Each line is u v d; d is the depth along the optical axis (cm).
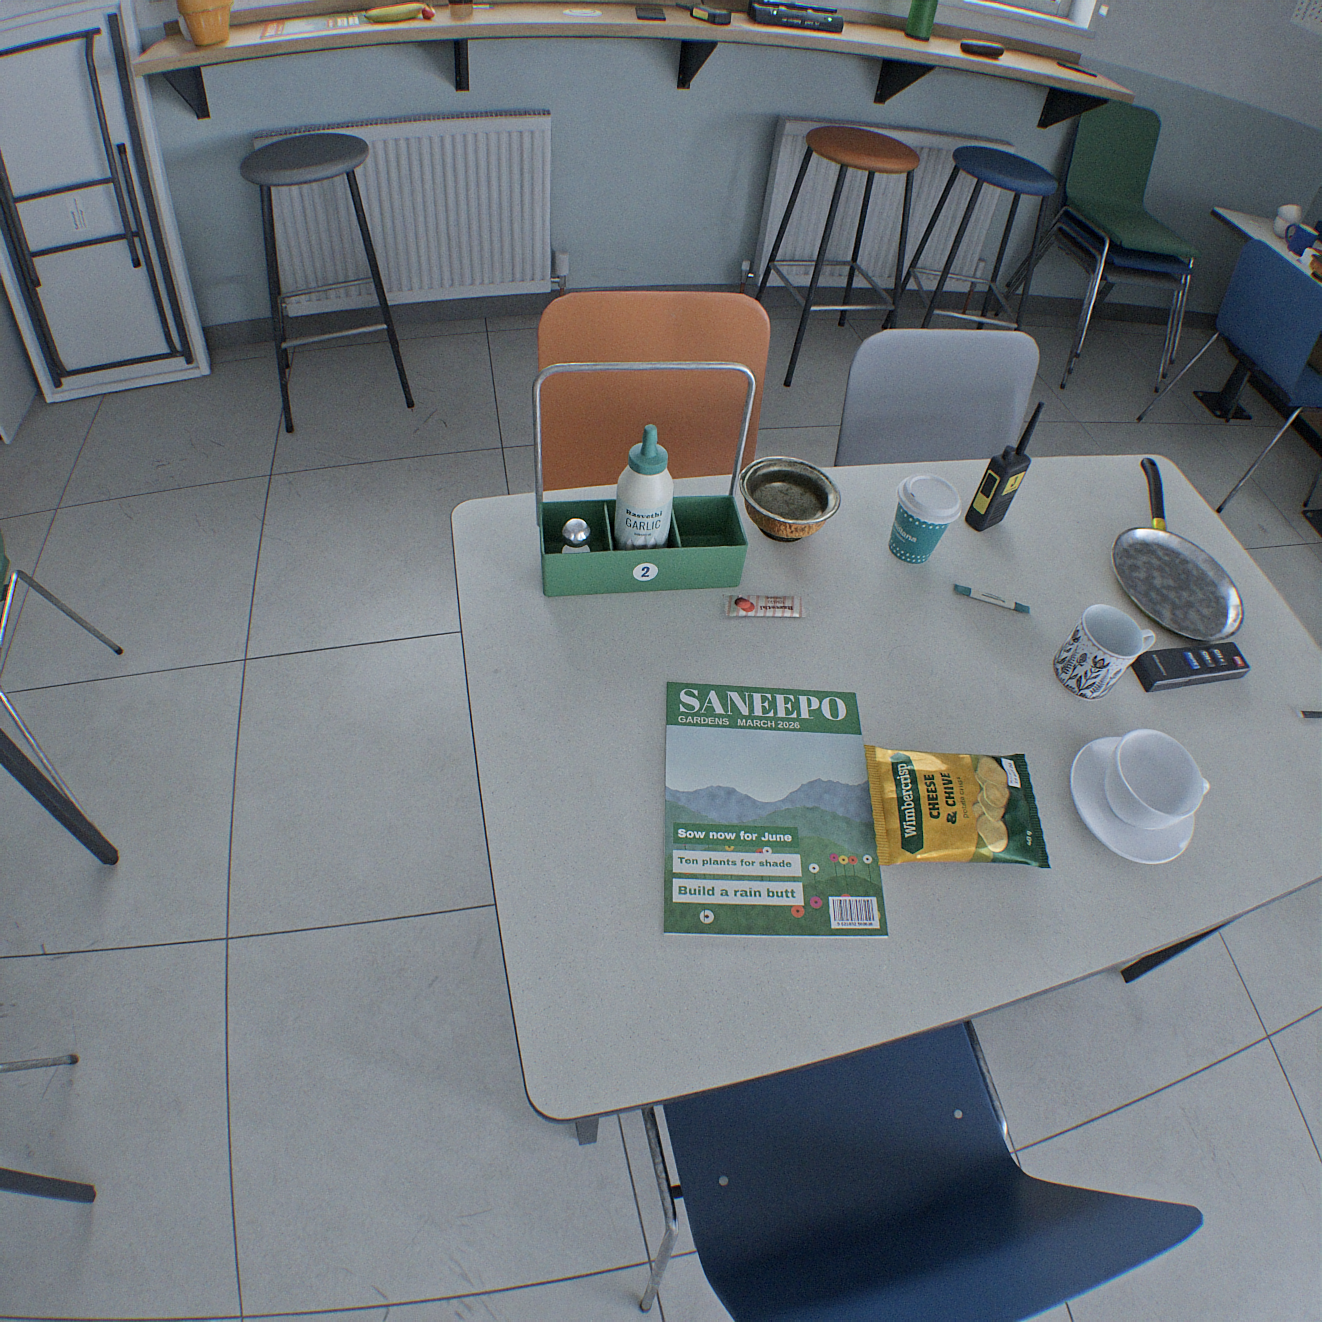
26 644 171.0
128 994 127.4
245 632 179.5
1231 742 91.2
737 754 84.0
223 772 157.3
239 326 247.0
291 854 148.5
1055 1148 125.7
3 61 156.0
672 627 94.2
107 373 230.3
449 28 166.8
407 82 201.5
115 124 179.7
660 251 265.8
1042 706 92.0
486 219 233.8
